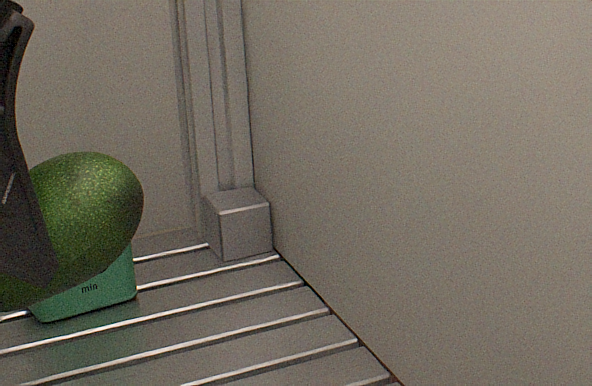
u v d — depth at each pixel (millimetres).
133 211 523
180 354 622
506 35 437
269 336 641
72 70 745
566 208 415
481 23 454
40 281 494
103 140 765
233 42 755
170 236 788
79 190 504
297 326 653
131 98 768
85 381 595
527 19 421
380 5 544
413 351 568
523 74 430
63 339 645
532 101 427
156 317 670
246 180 780
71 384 592
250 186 781
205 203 760
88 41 746
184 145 783
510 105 442
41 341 640
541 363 449
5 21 457
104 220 508
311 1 630
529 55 424
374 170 581
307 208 688
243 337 641
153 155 784
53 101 743
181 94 771
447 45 485
